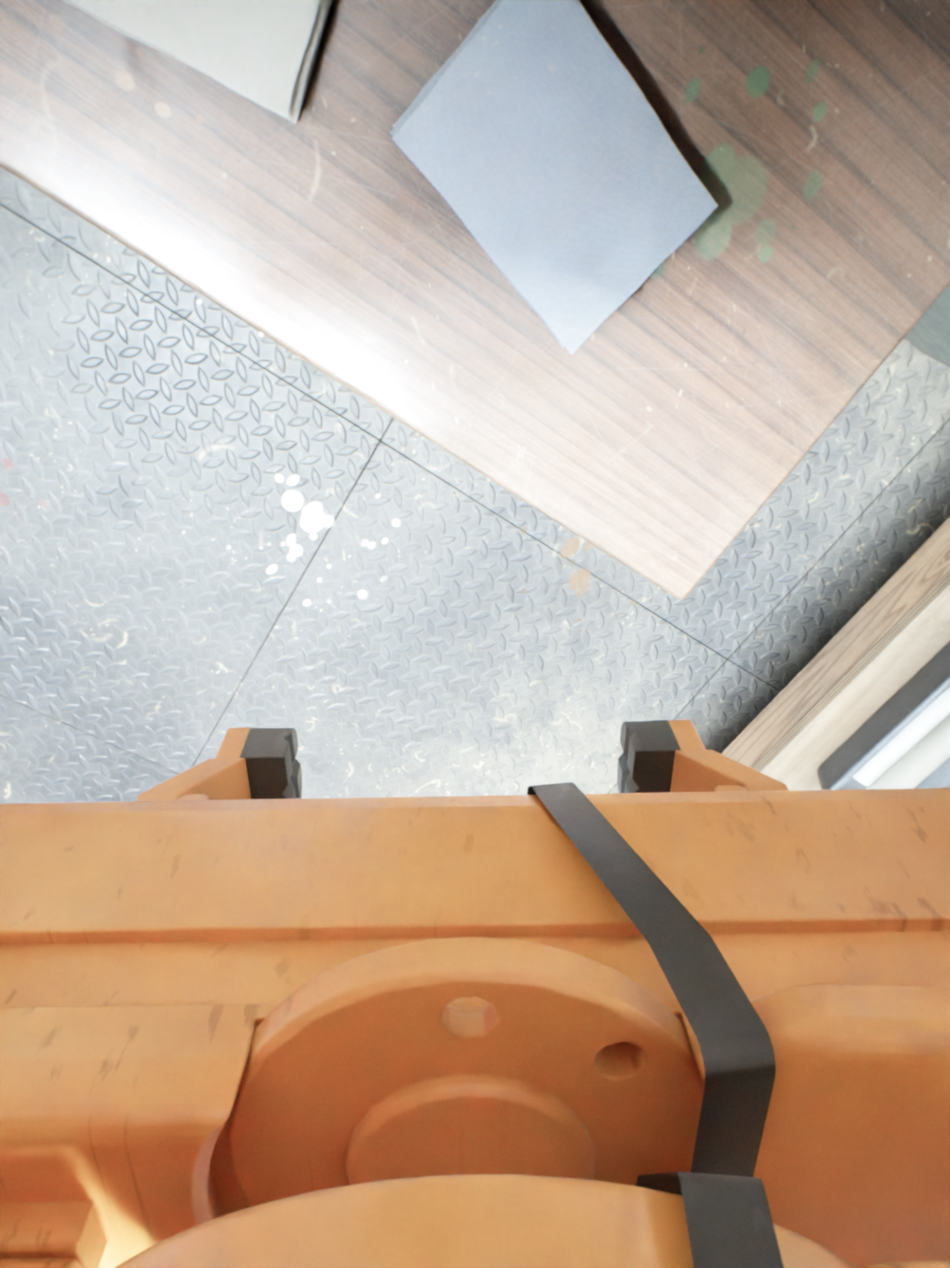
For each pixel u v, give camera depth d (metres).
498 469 0.398
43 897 0.143
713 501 0.411
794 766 1.177
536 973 0.108
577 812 0.155
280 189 0.334
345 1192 0.069
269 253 0.346
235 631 1.374
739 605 1.385
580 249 0.333
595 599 1.368
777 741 1.177
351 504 1.266
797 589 1.373
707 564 0.429
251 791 0.203
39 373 1.150
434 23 0.308
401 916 0.138
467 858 0.149
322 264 0.349
